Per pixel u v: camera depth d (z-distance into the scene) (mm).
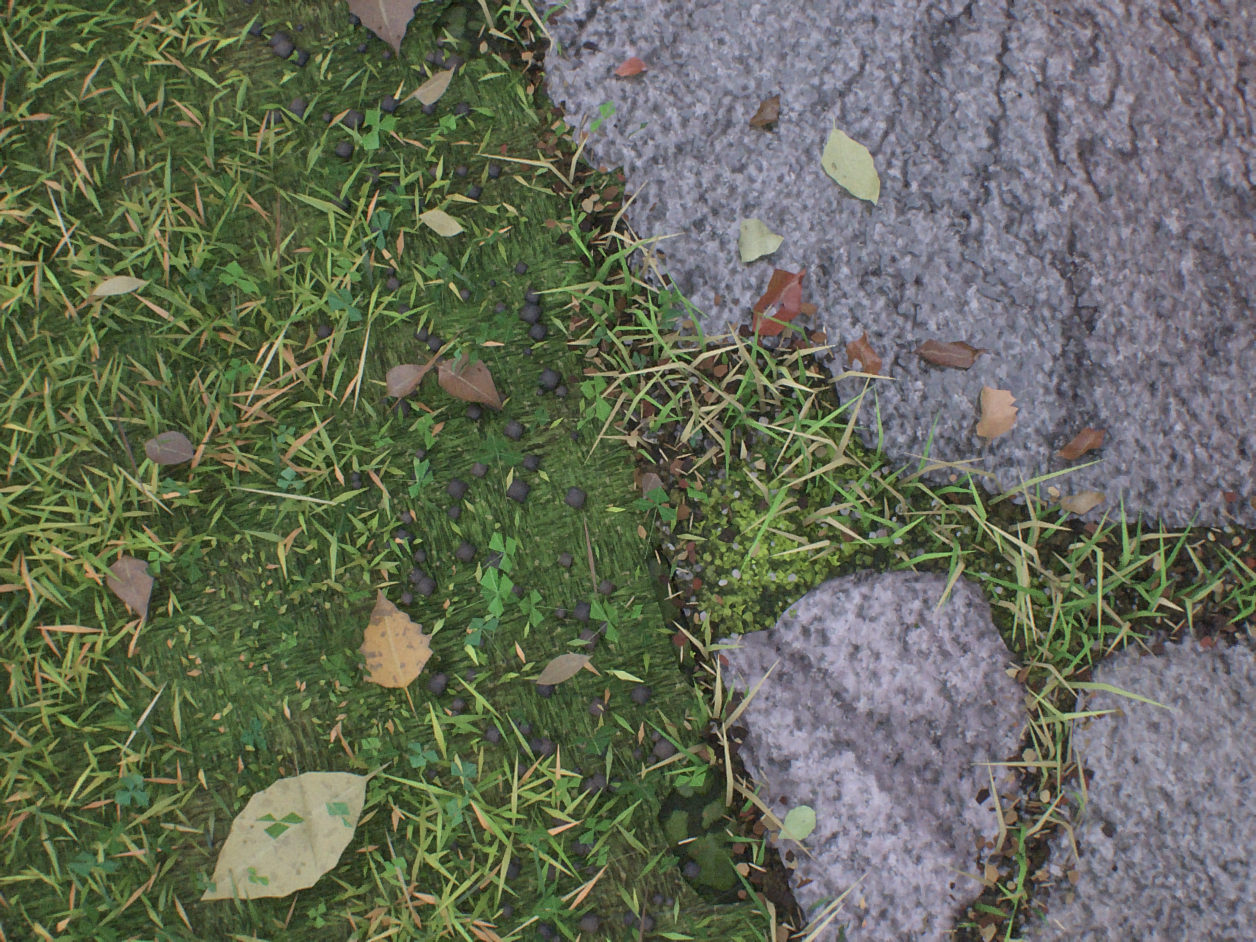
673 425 674
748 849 630
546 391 683
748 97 715
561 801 640
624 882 634
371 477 672
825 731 649
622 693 629
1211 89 719
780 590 660
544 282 694
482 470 669
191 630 656
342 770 644
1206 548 666
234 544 665
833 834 639
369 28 712
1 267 680
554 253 697
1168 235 702
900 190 705
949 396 683
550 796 640
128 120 700
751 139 711
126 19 715
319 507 669
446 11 728
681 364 658
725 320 690
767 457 652
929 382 685
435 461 672
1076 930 629
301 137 708
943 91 717
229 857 624
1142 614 630
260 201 701
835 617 661
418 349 684
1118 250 700
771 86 717
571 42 721
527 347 681
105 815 638
